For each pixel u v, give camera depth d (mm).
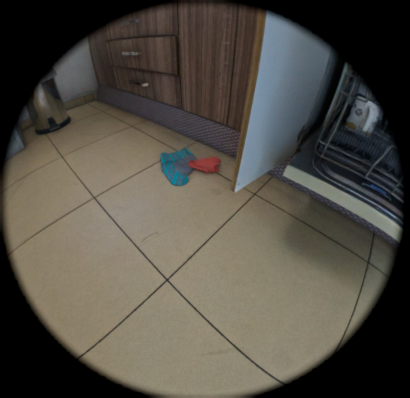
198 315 417
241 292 456
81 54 1221
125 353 353
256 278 481
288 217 628
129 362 340
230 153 877
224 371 336
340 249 538
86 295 436
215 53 635
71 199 673
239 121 747
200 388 310
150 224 600
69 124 1177
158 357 352
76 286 450
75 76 1299
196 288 462
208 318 413
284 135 502
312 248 543
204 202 672
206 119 870
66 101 1352
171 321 406
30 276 452
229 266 505
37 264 482
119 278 473
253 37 513
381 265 488
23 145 959
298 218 625
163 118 1069
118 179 757
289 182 738
